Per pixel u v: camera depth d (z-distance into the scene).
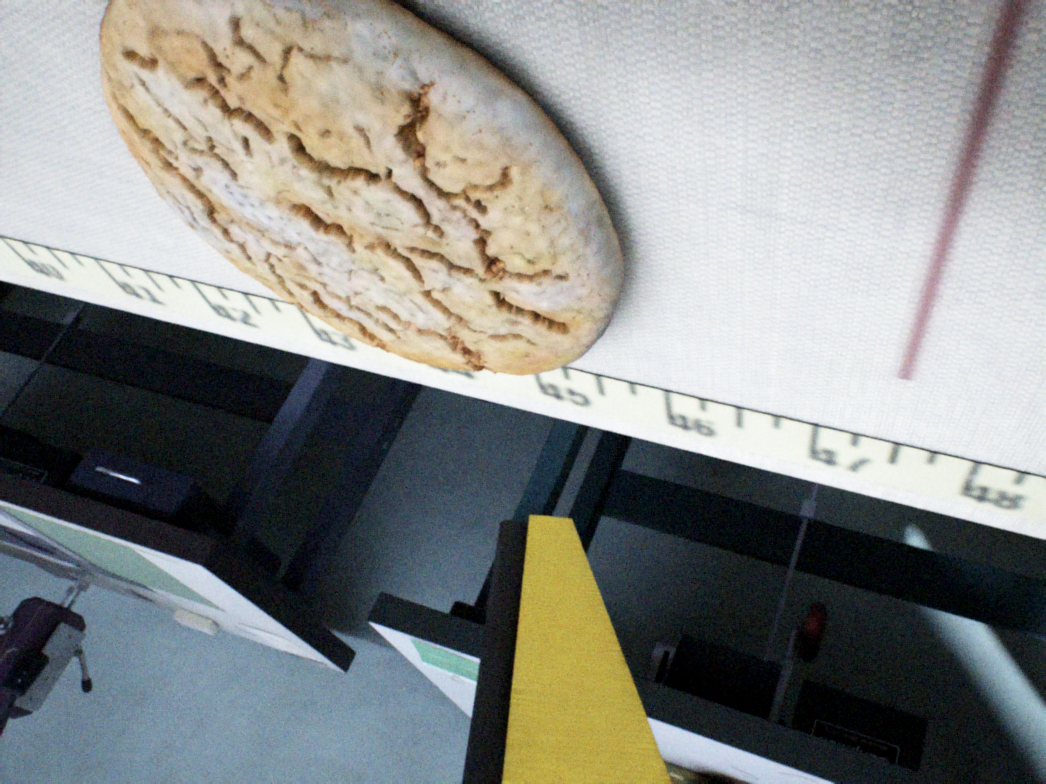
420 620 1.212
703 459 1.964
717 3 0.101
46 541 1.626
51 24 0.146
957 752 1.625
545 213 0.126
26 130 0.176
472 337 0.157
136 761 1.842
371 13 0.112
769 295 0.140
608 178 0.130
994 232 0.115
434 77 0.114
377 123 0.119
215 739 1.838
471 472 2.036
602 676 0.055
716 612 1.803
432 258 0.139
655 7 0.104
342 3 0.112
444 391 2.150
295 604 1.550
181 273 0.206
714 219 0.130
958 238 0.117
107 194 0.187
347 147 0.124
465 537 1.962
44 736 1.898
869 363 0.146
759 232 0.129
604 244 0.133
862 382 0.151
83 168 0.181
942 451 0.160
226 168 0.138
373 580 1.948
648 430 0.192
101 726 1.889
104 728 1.885
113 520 1.361
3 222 0.216
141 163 0.152
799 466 0.183
